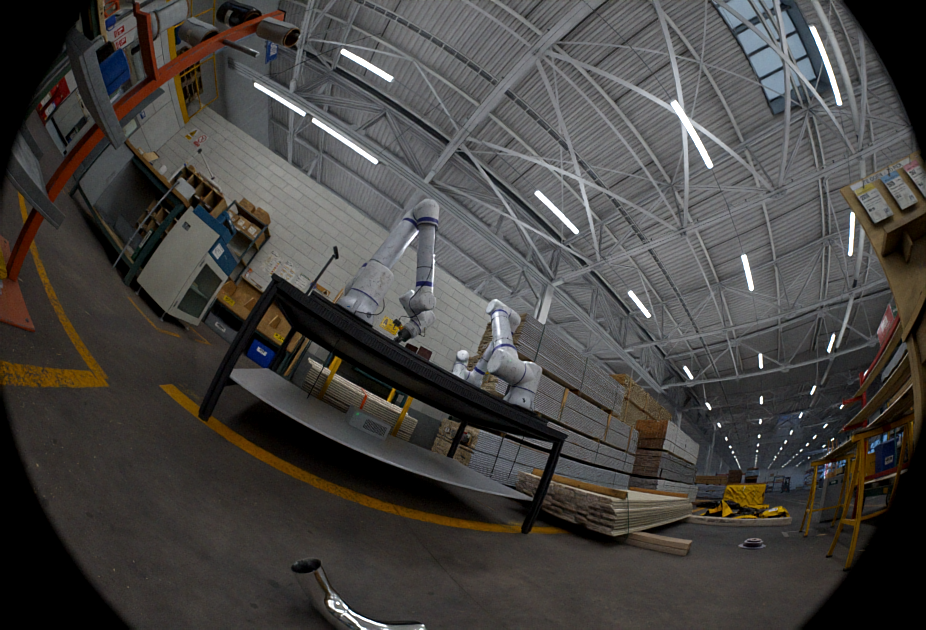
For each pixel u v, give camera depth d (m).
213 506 0.322
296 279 4.226
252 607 0.132
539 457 3.143
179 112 2.741
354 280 1.306
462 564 0.664
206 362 1.383
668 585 0.474
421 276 1.484
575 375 3.941
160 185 1.254
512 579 0.611
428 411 4.888
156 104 1.985
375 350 1.108
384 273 1.259
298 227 4.423
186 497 0.271
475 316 5.979
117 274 0.940
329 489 0.883
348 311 1.111
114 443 0.176
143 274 1.150
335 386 2.298
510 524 1.373
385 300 5.021
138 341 0.667
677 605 0.298
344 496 0.893
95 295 0.467
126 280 0.999
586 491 1.602
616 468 3.939
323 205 4.771
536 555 0.892
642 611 0.329
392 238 1.540
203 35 0.336
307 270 4.367
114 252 1.175
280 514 0.496
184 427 0.520
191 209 1.480
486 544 0.927
